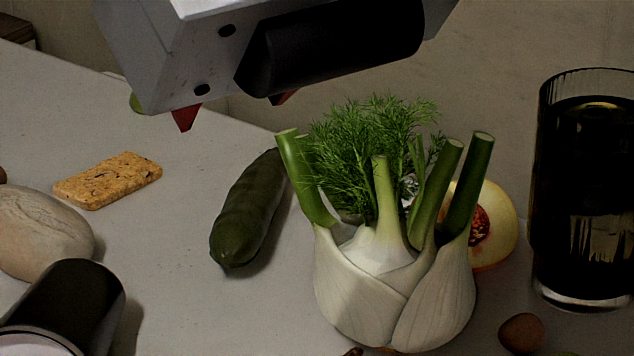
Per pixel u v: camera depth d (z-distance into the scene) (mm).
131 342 883
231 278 943
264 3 488
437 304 824
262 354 872
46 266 920
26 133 1117
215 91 537
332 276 842
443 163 788
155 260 962
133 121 1133
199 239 984
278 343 881
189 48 494
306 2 501
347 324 851
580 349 874
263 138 1107
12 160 1080
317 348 876
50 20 1376
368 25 516
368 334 849
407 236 831
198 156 1084
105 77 1201
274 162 1019
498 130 1110
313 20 506
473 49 1087
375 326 843
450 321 834
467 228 825
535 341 857
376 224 836
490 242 933
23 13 1396
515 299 920
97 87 1185
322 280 851
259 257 964
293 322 900
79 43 1366
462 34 1086
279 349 876
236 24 493
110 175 1042
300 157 830
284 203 1024
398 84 1149
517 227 940
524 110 1085
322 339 884
